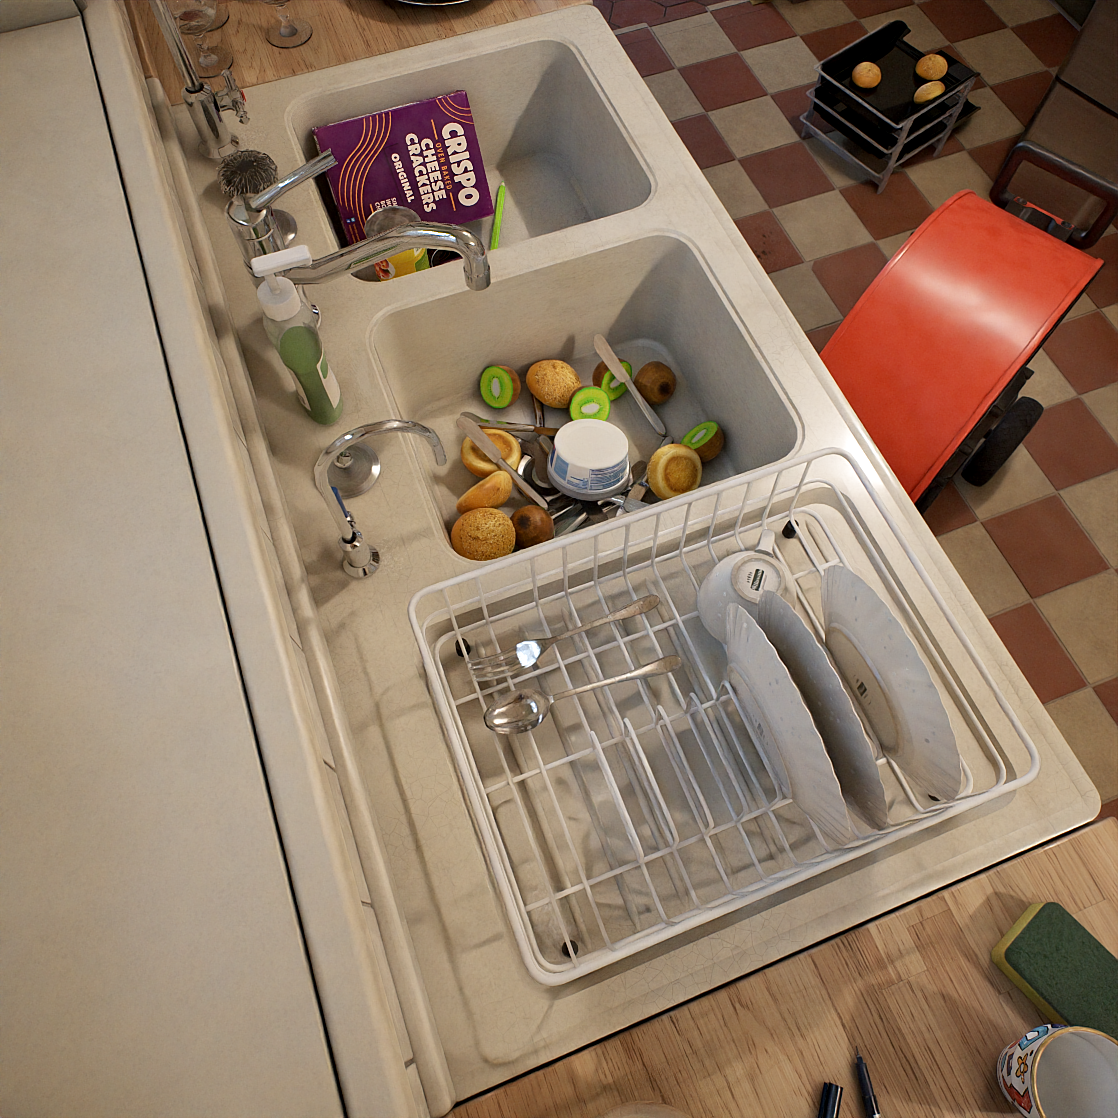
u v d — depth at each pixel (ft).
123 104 2.537
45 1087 1.488
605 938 2.286
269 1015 1.533
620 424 3.713
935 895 2.364
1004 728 2.557
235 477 2.005
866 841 2.392
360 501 2.889
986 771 2.554
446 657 2.709
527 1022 2.236
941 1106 2.154
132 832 1.666
